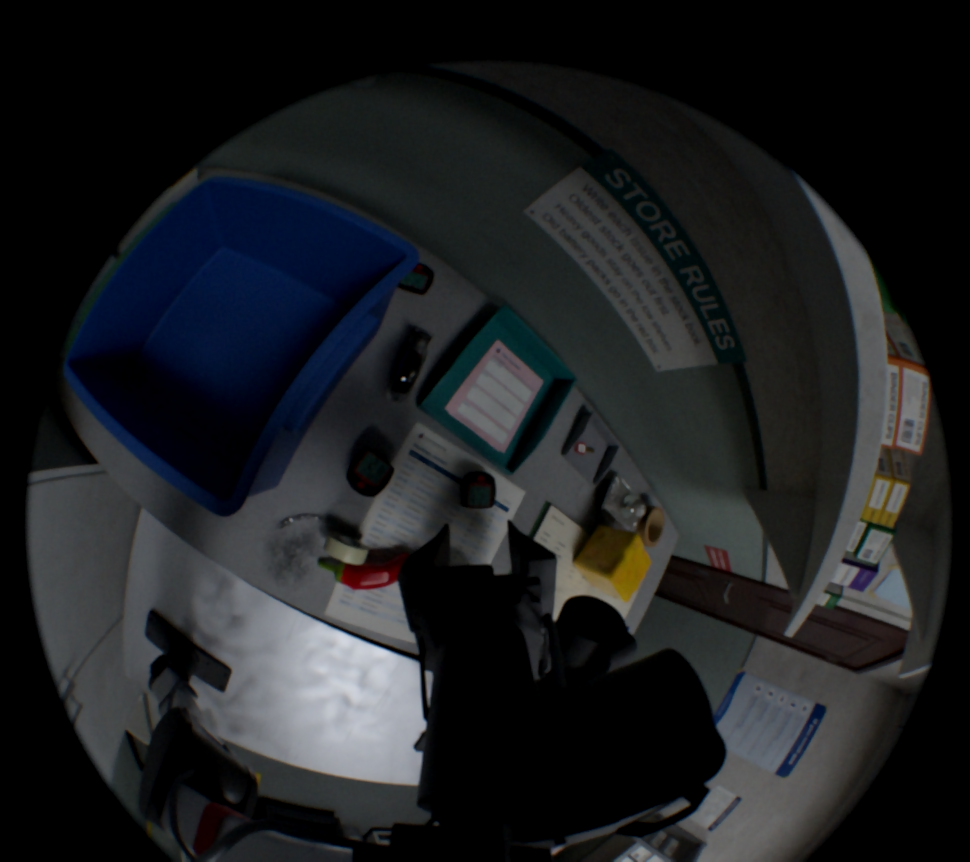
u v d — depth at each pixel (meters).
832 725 0.426
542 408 0.454
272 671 0.371
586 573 0.521
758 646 1.190
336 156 0.112
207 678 0.292
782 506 0.348
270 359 0.250
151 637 0.224
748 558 0.638
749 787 0.660
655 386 0.387
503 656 0.135
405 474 0.374
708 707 0.067
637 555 0.480
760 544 0.538
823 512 0.160
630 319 0.296
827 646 0.588
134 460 0.163
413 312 0.329
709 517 0.620
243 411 0.248
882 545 0.080
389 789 1.442
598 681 0.100
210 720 0.293
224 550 0.265
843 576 0.166
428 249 0.319
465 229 0.261
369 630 0.383
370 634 0.385
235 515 0.269
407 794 1.530
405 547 0.391
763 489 0.391
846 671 0.532
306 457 0.306
